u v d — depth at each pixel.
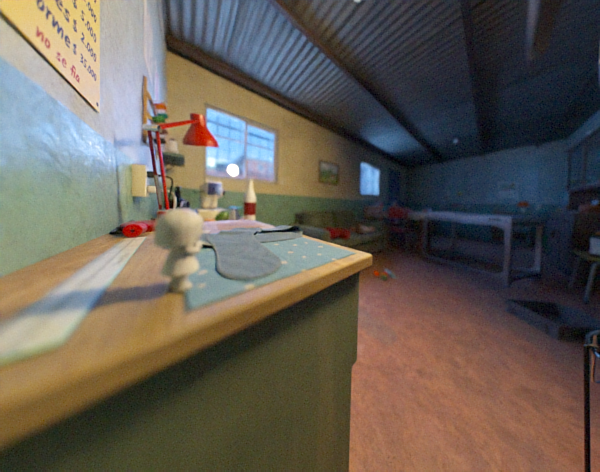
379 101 2.036
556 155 3.349
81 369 0.069
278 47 1.399
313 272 0.170
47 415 0.063
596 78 1.764
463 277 1.881
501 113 2.396
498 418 0.622
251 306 0.117
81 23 0.255
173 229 0.119
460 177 4.512
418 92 1.954
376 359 0.851
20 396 0.059
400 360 0.849
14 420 0.058
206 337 0.098
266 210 2.075
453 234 2.641
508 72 1.686
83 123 0.271
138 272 0.161
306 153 2.497
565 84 1.859
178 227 0.121
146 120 0.644
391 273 1.787
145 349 0.081
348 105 2.178
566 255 1.827
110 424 0.080
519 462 0.515
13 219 0.161
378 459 0.515
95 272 0.153
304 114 2.274
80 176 0.264
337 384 0.207
